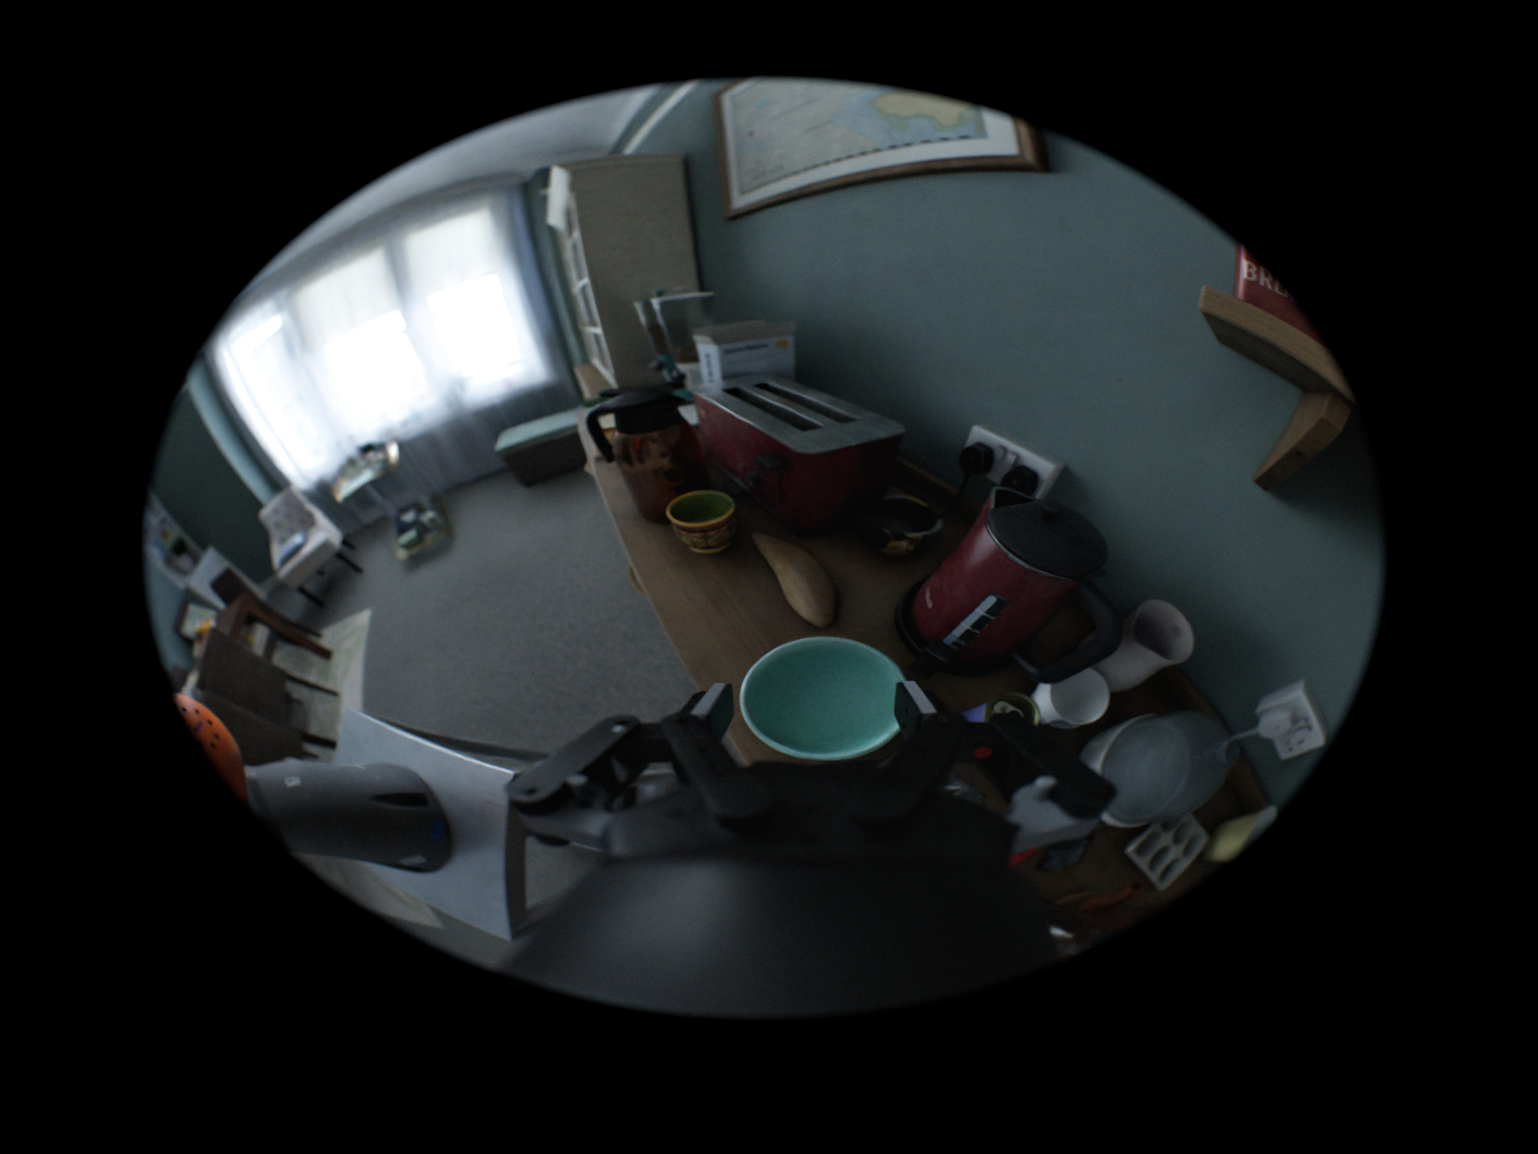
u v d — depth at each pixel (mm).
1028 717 259
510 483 2363
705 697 132
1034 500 307
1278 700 117
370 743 306
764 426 472
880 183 253
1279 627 148
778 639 439
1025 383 378
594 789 70
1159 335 177
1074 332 267
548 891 529
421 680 1183
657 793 814
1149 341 193
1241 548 198
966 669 368
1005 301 311
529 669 1272
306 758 645
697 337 614
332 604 1508
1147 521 315
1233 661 212
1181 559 282
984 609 301
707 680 400
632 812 57
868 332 559
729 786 62
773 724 331
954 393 496
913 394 572
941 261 330
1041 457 401
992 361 399
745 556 545
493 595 1571
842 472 461
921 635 399
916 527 539
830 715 353
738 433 538
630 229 645
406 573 1710
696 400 619
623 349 1035
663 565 539
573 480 2301
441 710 1083
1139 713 290
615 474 741
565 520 1976
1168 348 179
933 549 538
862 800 54
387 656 1260
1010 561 259
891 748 324
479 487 2376
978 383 445
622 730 98
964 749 91
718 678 402
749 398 605
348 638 1312
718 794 59
